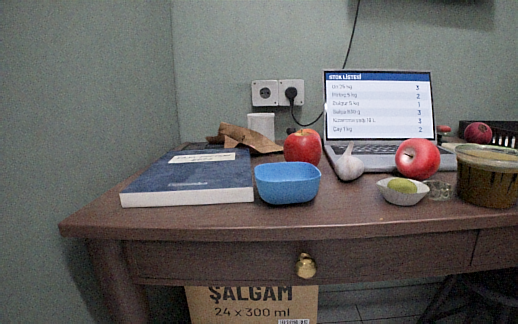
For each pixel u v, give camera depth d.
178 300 0.856
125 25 0.570
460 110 0.925
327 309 1.122
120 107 0.563
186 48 0.875
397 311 1.078
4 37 0.280
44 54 0.346
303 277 0.373
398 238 0.392
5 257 0.279
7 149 0.290
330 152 0.665
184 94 0.916
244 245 0.394
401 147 0.496
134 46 0.617
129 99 0.602
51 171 0.364
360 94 0.755
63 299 0.367
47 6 0.344
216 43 0.872
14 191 0.299
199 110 0.930
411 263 0.404
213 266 0.404
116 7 0.528
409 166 0.470
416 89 0.744
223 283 0.415
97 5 0.463
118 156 0.554
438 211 0.364
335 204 0.406
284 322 0.718
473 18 0.839
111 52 0.520
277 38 0.868
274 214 0.380
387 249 0.397
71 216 0.373
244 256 0.399
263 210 0.393
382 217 0.357
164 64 0.808
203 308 0.711
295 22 0.854
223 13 0.846
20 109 0.309
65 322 0.364
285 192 0.384
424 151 0.451
